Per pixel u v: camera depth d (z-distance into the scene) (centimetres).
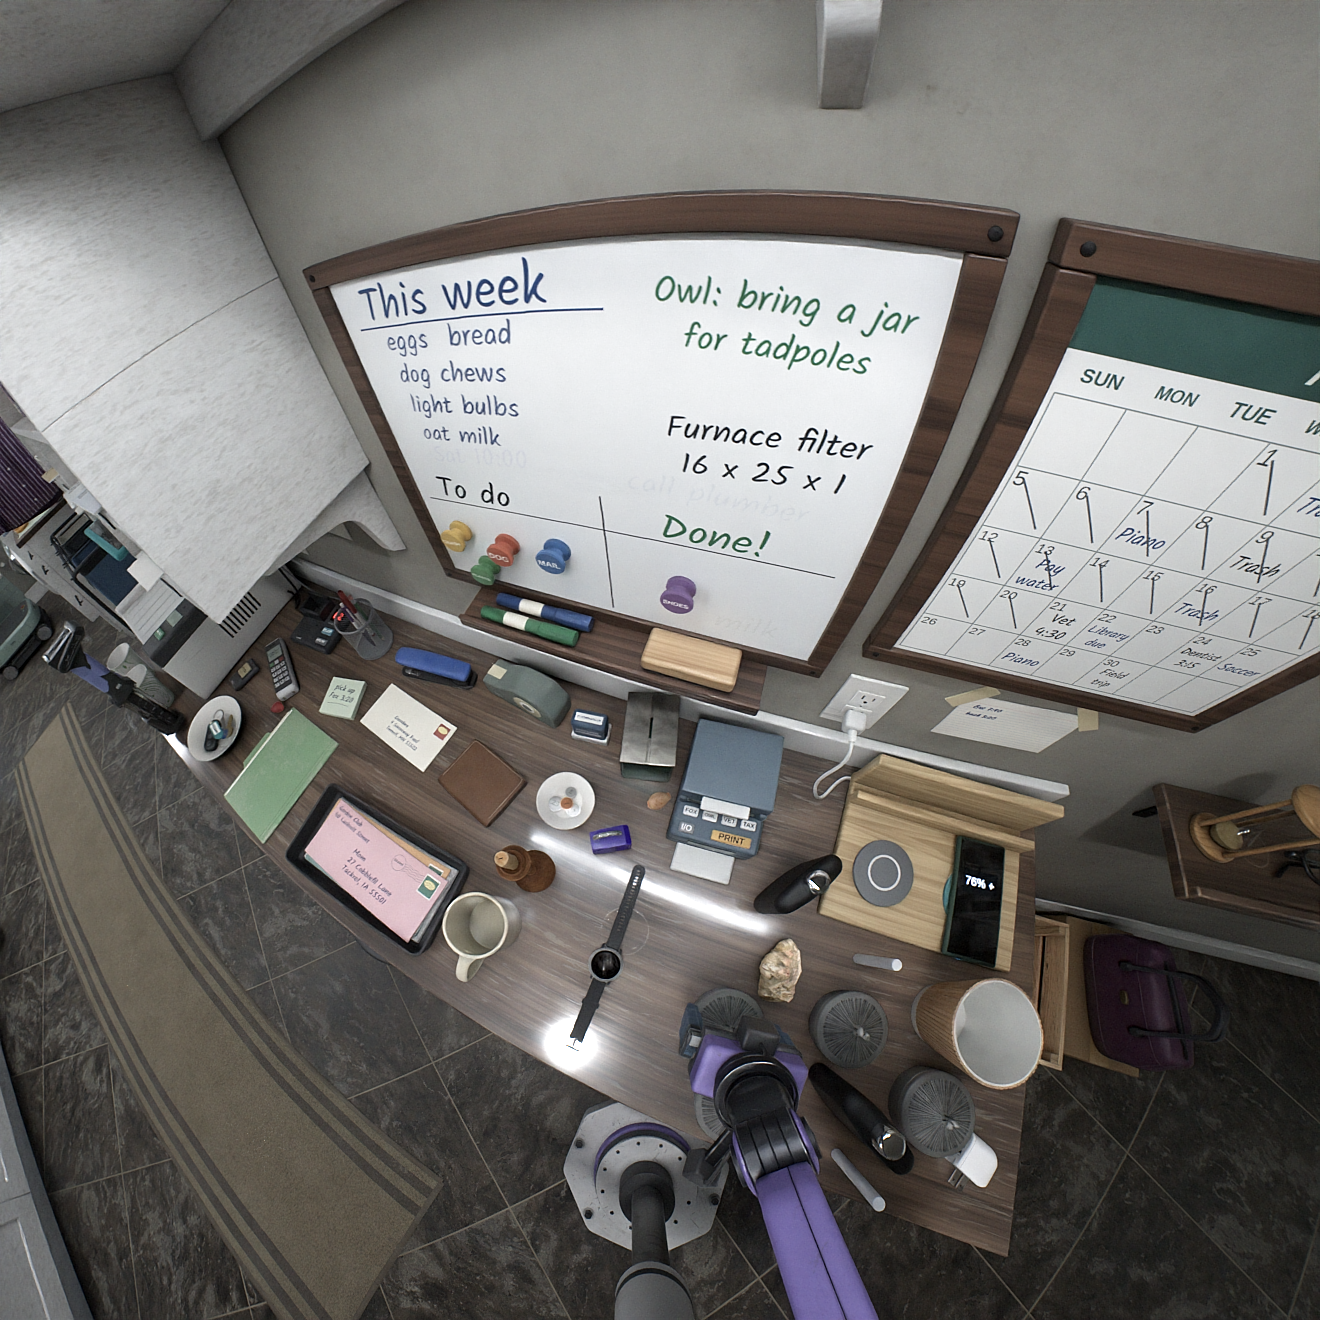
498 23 16.5
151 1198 47.8
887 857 39.3
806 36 11.6
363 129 24.4
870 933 35.4
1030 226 11.6
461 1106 68.8
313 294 36.7
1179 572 13.8
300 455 46.9
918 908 34.0
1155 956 29.3
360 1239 45.0
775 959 35.6
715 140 17.2
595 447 36.0
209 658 85.9
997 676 27.8
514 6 15.5
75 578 138.1
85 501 35.8
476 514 51.2
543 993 41.6
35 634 250.6
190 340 33.2
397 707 76.4
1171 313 8.8
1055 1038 33.2
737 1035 26.0
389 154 25.3
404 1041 82.7
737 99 15.2
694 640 46.0
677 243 21.6
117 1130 60.2
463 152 23.5
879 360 20.0
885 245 15.9
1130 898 37.1
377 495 61.5
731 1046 24.4
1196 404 9.7
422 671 80.1
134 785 156.5
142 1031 83.6
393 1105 70.1
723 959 39.4
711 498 33.7
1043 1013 38.3
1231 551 11.0
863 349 20.1
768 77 13.7
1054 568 20.0
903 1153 14.5
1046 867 45.1
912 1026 26.4
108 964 99.9
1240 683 13.1
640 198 20.3
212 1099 70.0
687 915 44.4
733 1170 46.9
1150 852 28.5
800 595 35.7
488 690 75.3
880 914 35.5
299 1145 62.0
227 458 39.4
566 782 60.2
